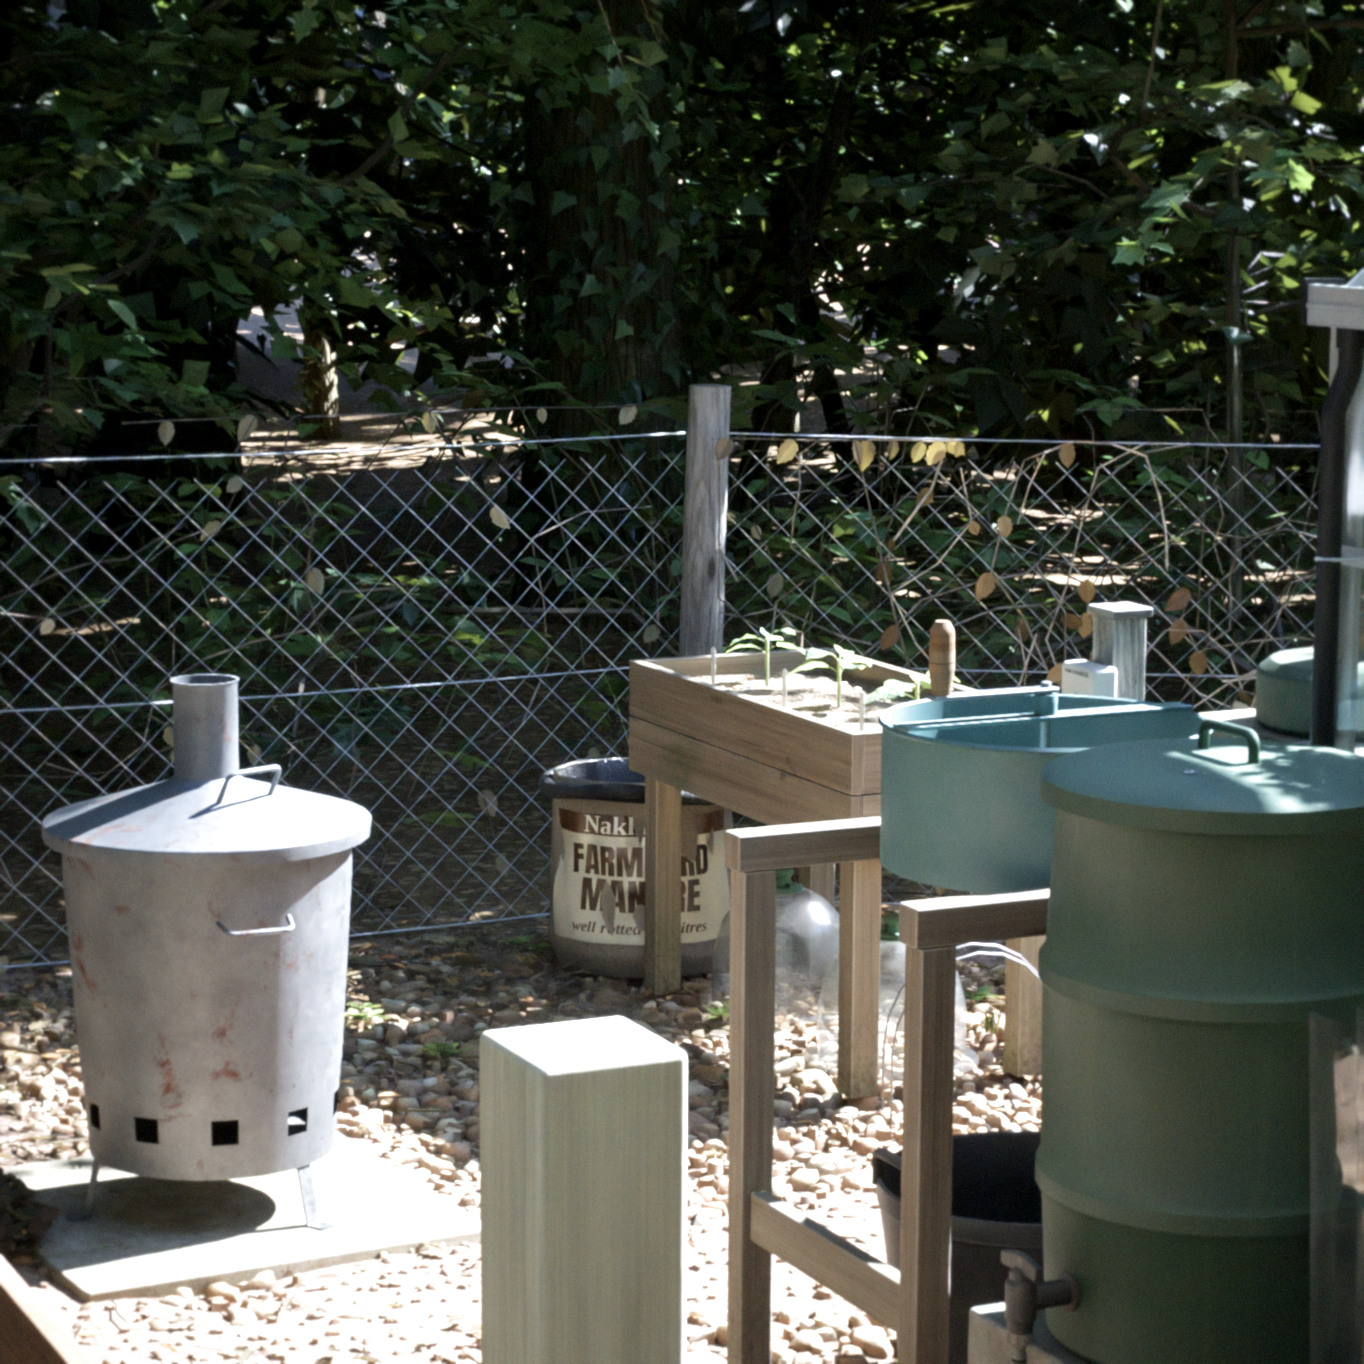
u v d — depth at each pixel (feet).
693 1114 17.884
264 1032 15.564
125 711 25.576
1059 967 11.558
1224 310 25.464
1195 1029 11.205
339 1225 15.894
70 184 24.744
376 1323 14.718
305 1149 15.856
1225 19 25.120
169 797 15.697
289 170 22.519
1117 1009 11.313
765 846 13.509
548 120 31.891
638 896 20.617
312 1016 15.736
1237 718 14.261
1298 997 11.176
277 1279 15.362
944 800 12.801
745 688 19.963
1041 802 12.644
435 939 21.728
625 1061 5.337
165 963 15.425
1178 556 25.924
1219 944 11.159
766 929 13.566
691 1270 15.434
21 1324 8.481
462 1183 16.721
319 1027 15.818
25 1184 15.881
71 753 26.752
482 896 21.865
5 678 29.454
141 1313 14.783
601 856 20.636
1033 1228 12.886
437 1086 18.371
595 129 31.909
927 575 24.504
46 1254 15.441
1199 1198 11.292
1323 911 11.191
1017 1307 11.561
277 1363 14.232
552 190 32.103
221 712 15.763
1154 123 25.700
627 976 20.751
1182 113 23.514
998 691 13.091
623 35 31.802
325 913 15.725
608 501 32.164
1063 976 11.510
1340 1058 11.289
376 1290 15.120
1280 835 11.104
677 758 19.676
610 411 32.208
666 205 32.473
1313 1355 11.460
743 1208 13.702
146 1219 15.956
